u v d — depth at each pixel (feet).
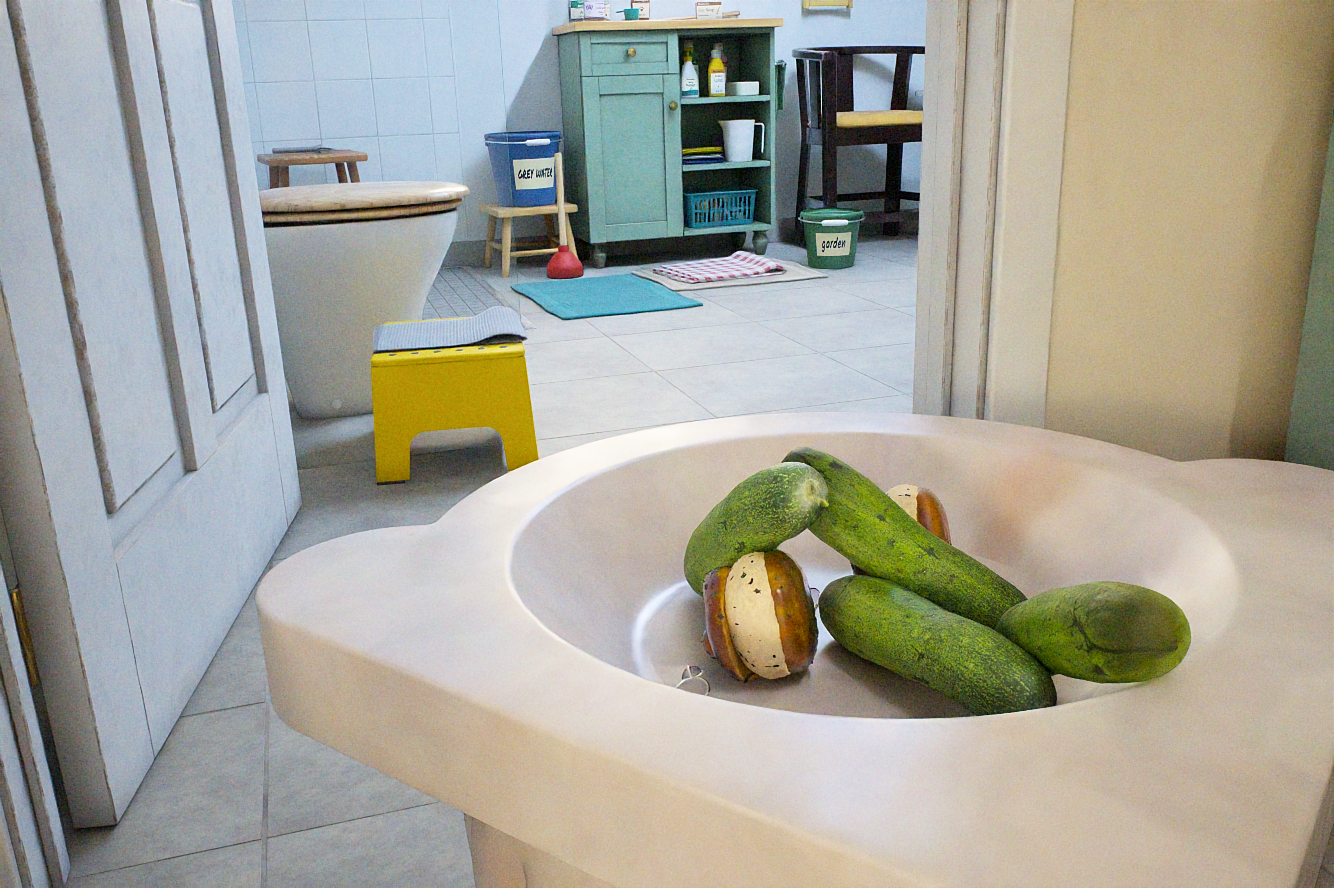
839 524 2.095
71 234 3.476
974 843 1.250
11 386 3.061
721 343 9.722
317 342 7.685
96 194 3.687
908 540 2.069
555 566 2.183
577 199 13.972
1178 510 2.179
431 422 6.466
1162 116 3.466
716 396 8.097
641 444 2.671
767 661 1.928
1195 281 3.679
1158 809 1.296
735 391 8.210
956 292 3.591
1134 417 3.760
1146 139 3.471
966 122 3.422
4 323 3.010
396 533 2.185
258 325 5.513
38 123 3.314
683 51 14.127
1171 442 3.838
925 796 1.334
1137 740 1.430
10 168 3.066
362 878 3.259
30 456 3.123
